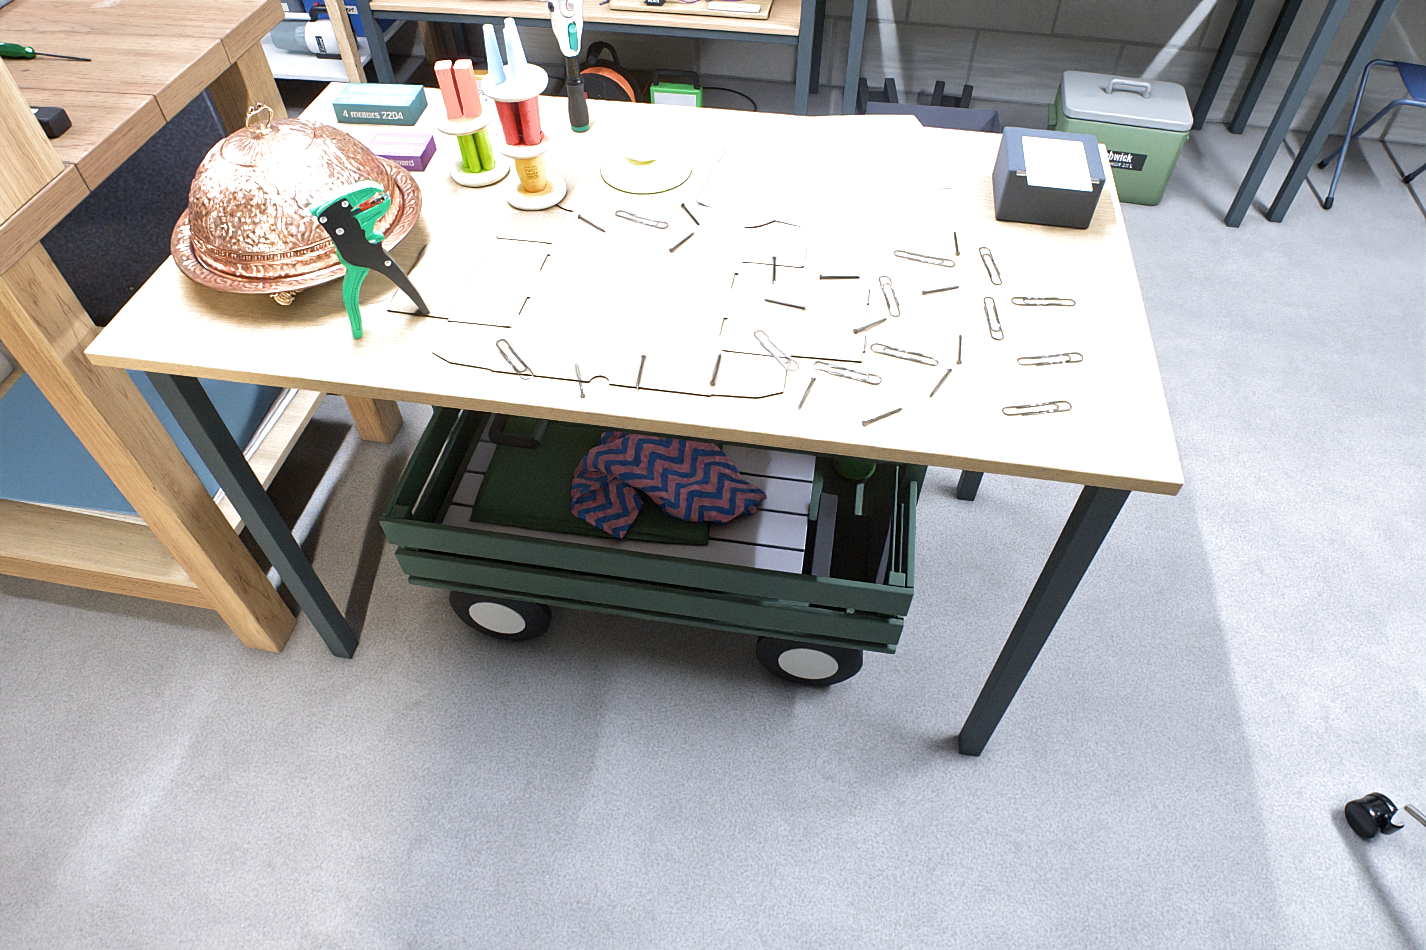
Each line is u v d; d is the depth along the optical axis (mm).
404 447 1908
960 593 1670
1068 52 2742
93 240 1855
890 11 2742
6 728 1488
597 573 1339
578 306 1024
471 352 974
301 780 1437
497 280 1056
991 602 1657
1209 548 1735
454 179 1195
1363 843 1364
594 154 1239
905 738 1486
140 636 1608
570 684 1551
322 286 1055
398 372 959
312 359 972
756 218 1137
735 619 1375
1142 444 891
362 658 1582
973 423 909
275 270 980
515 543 1313
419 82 2980
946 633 1615
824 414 917
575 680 1556
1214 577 1691
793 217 1139
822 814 1405
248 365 967
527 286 1049
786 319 1009
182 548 1344
